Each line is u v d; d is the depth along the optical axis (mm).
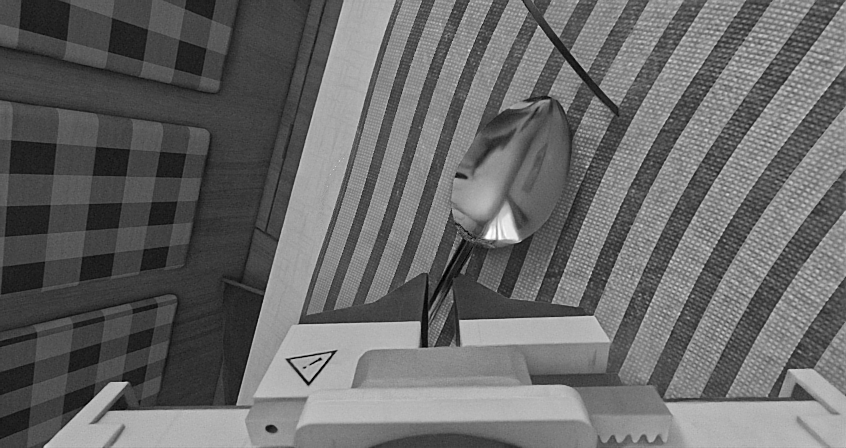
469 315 119
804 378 97
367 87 196
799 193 122
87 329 528
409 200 188
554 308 119
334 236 211
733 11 126
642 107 140
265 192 707
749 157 127
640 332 146
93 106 449
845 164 116
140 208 519
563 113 145
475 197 167
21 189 410
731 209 130
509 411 70
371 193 197
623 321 148
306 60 640
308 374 96
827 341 121
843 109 116
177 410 102
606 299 150
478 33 166
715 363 135
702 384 138
